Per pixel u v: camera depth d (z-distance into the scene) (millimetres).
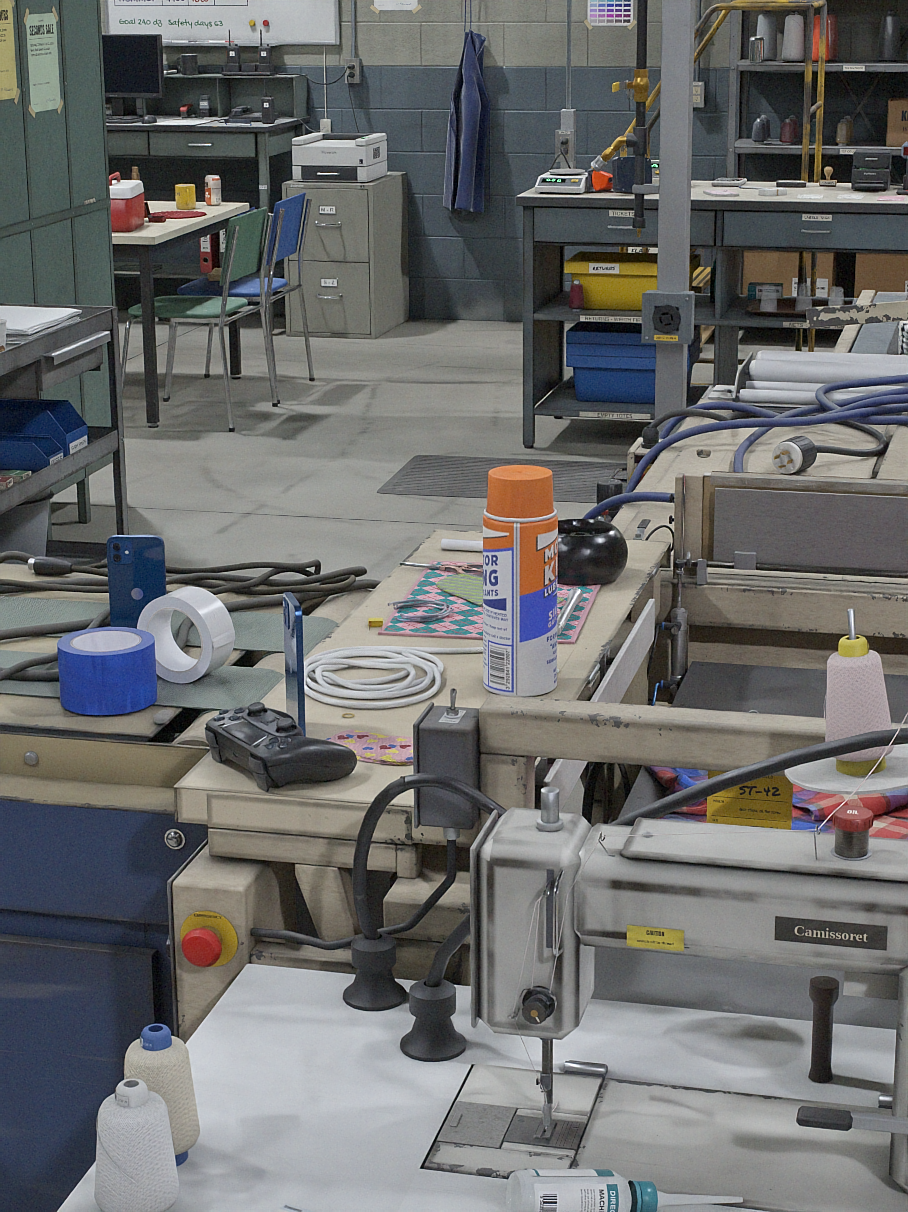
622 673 2688
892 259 10146
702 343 10161
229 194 11211
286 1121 1886
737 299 8394
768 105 10467
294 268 10575
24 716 2574
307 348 9530
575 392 8345
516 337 10605
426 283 11096
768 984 2173
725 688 3037
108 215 7243
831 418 3979
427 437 8463
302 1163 1821
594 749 2059
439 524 7189
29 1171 2609
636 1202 1728
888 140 10012
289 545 6951
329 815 2203
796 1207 1747
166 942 2503
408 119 10891
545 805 1787
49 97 6752
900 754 1938
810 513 3074
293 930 2356
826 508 3067
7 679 2696
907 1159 1743
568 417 8801
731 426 3972
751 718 2042
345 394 9287
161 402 9152
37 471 5743
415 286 11113
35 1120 2588
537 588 2459
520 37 10654
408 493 7585
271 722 2266
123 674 2559
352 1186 1787
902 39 10225
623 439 8403
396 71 10840
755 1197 1761
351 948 2090
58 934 2534
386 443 8366
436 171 10929
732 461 3870
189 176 11235
